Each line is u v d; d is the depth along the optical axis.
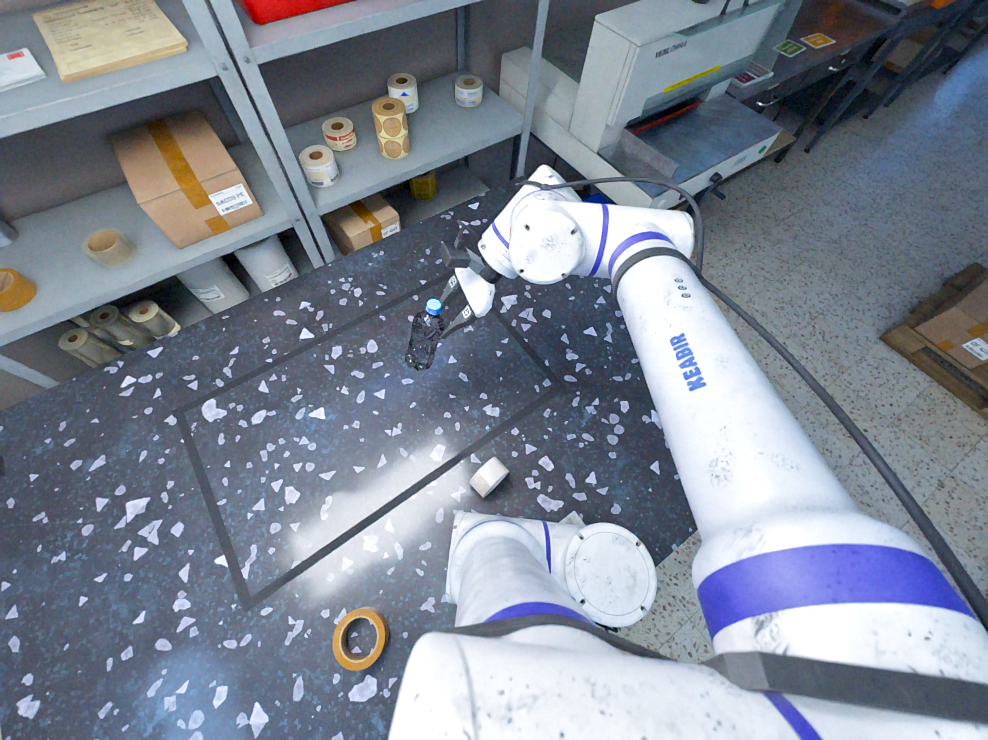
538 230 0.503
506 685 0.143
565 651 0.170
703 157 1.428
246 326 1.211
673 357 0.332
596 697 0.141
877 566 0.176
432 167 1.362
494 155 2.083
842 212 2.653
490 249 0.671
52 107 0.753
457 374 1.150
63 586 0.886
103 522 0.948
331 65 1.352
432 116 1.459
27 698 0.795
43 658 0.825
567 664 0.157
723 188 2.741
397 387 1.127
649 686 0.149
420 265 1.337
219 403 1.094
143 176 1.042
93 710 0.789
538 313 1.255
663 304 0.380
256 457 1.027
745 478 0.236
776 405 0.270
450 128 1.428
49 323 1.040
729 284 2.346
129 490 0.983
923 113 3.212
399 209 1.843
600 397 1.125
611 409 1.109
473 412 1.097
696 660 1.497
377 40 1.374
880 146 2.997
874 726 0.140
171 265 1.110
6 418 1.062
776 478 0.228
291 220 1.208
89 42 0.822
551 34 1.739
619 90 1.242
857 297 2.320
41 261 1.108
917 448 1.901
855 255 2.474
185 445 1.038
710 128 1.510
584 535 0.678
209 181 1.049
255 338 1.192
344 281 1.299
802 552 0.188
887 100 3.214
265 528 0.949
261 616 0.867
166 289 1.604
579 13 1.739
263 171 1.300
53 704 0.792
